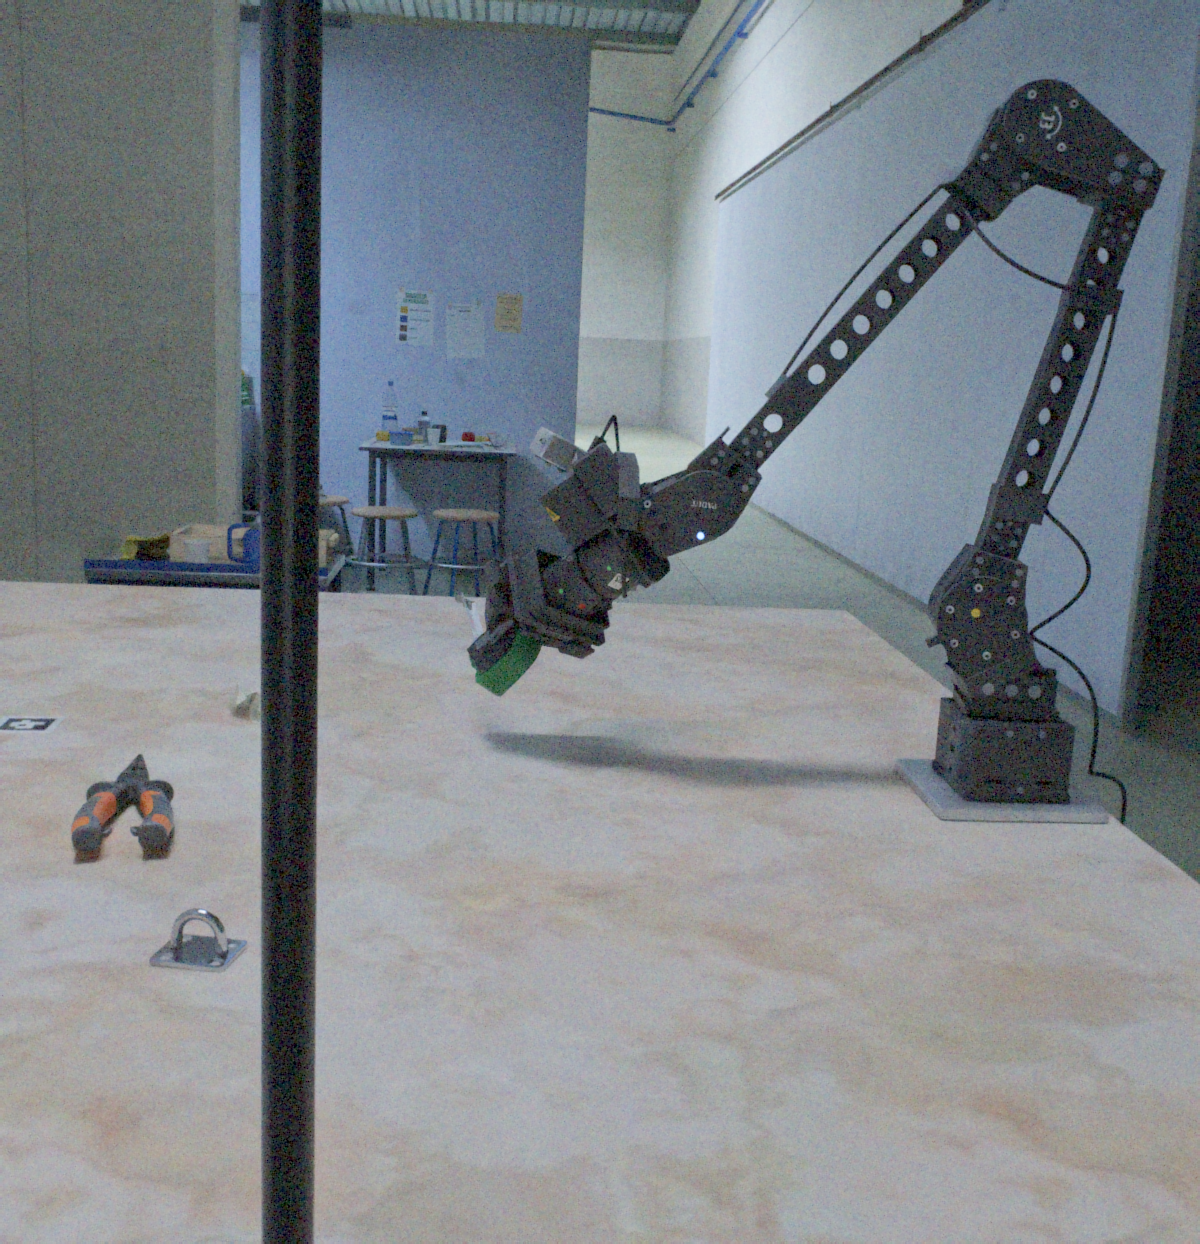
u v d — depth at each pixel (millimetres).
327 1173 602
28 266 4078
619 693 1497
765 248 12014
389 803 1097
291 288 405
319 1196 585
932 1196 606
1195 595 6110
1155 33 4849
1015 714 1145
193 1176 595
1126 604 4933
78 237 4066
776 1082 697
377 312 7603
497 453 6969
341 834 1022
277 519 418
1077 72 5507
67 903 875
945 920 915
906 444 7664
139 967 791
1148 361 4824
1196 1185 624
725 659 1696
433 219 7532
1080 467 5360
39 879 911
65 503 4210
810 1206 595
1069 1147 650
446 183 7501
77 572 4253
